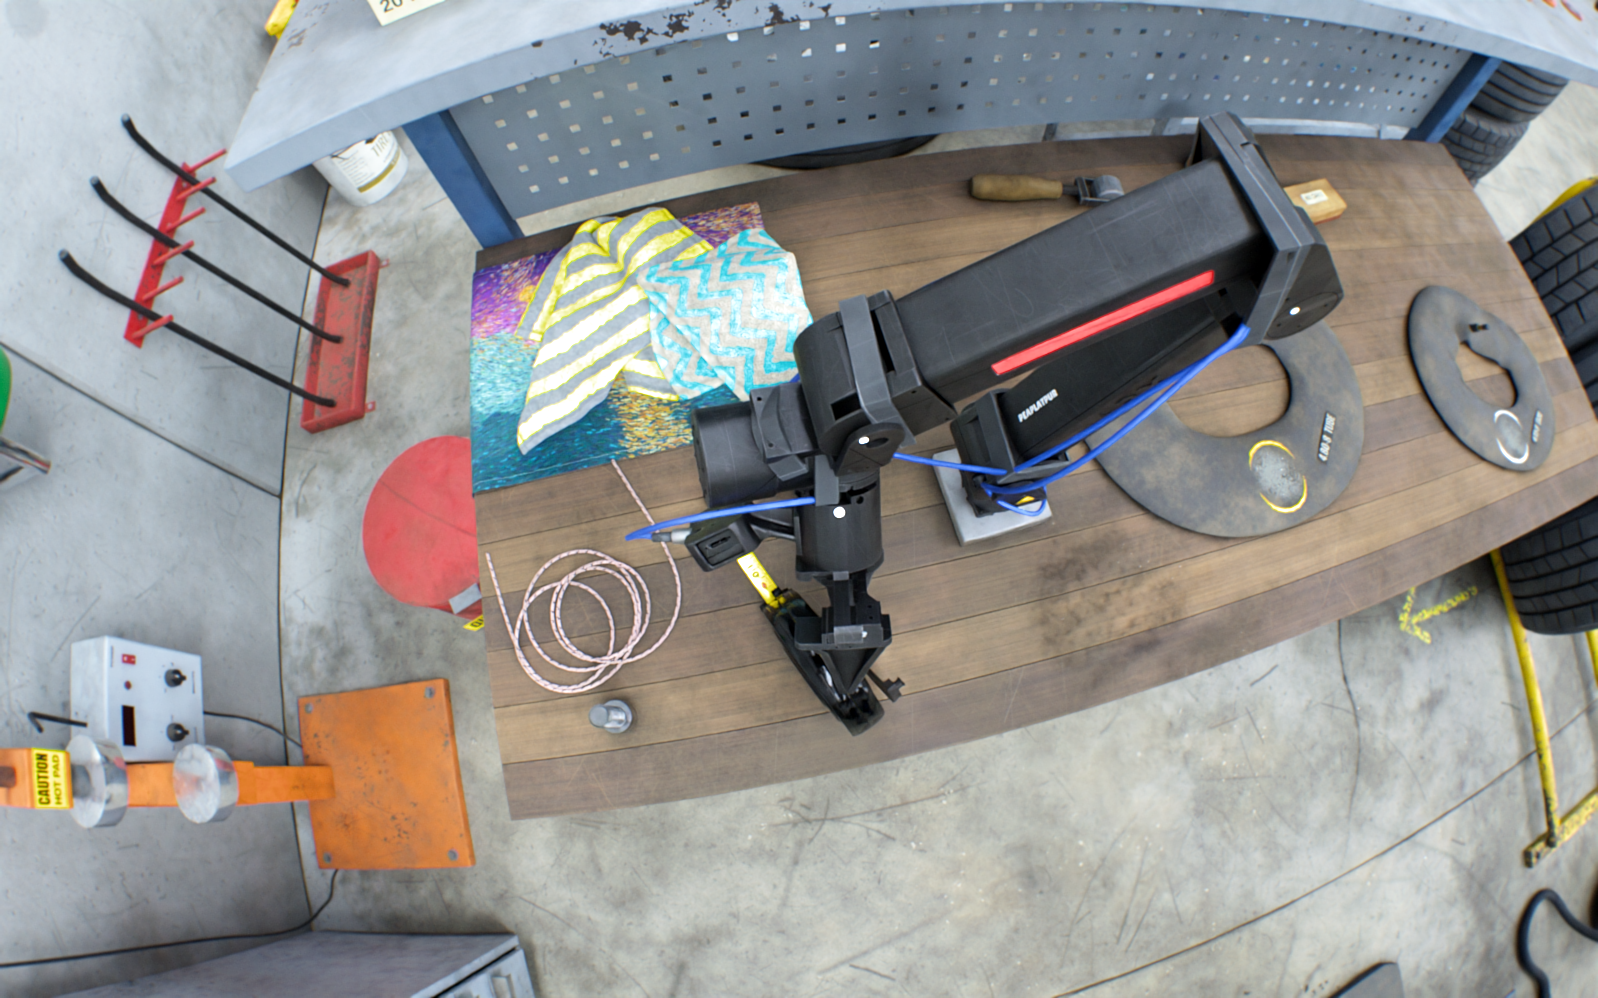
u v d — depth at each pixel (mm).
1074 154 803
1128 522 649
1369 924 1152
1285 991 1130
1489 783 1220
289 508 1647
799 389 414
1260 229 265
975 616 630
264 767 1159
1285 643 1402
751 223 783
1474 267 737
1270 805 1286
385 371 1762
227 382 1471
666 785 595
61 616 842
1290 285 280
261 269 1647
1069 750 1371
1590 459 628
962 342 330
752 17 347
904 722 603
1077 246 308
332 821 1348
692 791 593
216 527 1363
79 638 877
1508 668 1307
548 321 735
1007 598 633
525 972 1187
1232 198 272
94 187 954
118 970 691
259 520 1540
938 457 659
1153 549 639
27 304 807
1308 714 1343
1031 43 689
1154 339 386
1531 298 719
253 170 336
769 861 1334
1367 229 759
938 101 767
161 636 1108
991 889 1287
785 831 1353
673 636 639
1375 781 1270
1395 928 1136
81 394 966
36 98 747
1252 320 312
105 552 990
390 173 1948
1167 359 384
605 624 645
